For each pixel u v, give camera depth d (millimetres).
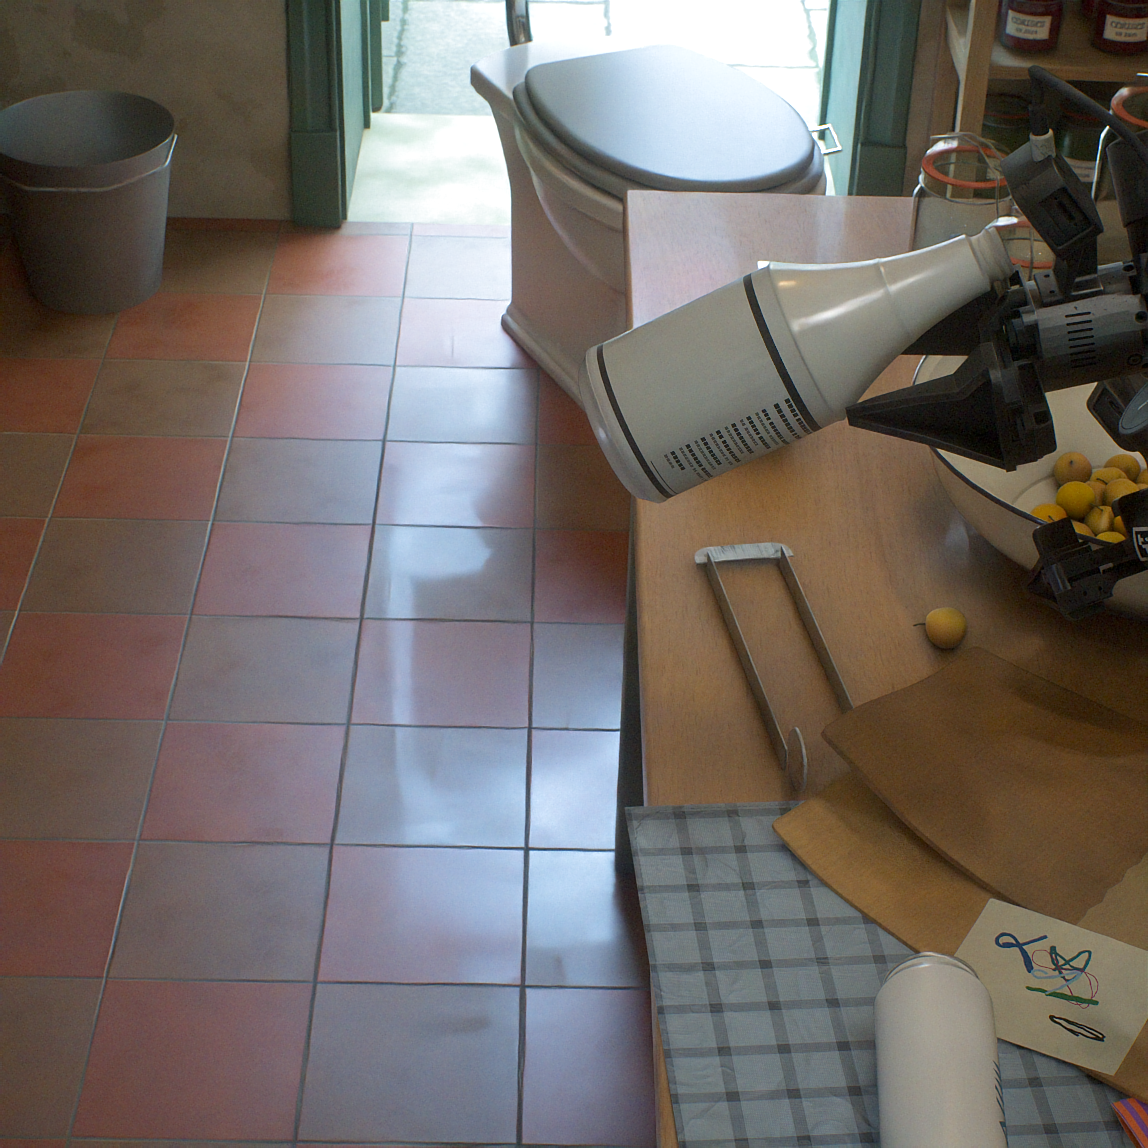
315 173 3900
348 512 3238
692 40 4686
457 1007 2464
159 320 3675
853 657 1641
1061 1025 1345
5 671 2921
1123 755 1548
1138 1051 1326
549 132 3242
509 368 3580
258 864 2640
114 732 2827
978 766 1523
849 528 1776
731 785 1522
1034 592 1493
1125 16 3524
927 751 1513
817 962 1387
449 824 2705
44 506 3230
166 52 3810
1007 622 1680
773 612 1683
